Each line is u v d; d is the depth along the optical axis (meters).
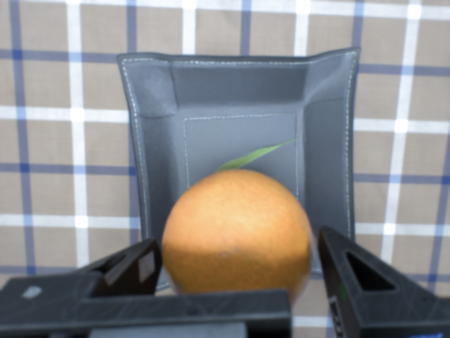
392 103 0.231
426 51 0.226
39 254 0.242
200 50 0.222
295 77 0.204
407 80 0.229
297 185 0.235
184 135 0.227
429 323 0.077
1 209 0.236
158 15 0.218
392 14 0.222
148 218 0.205
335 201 0.214
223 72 0.200
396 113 0.232
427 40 0.225
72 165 0.232
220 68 0.197
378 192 0.241
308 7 0.220
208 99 0.219
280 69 0.198
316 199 0.227
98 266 0.098
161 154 0.217
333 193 0.214
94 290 0.075
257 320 0.062
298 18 0.221
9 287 0.079
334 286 0.103
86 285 0.075
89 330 0.067
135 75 0.200
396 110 0.232
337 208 0.214
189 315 0.064
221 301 0.066
